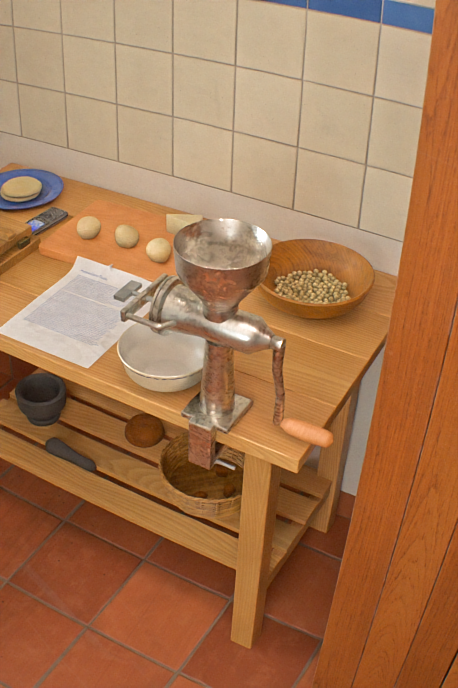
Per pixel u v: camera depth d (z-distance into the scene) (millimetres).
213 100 1821
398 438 1235
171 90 1863
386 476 1286
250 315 1318
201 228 1323
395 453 1253
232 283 1225
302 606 2045
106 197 2069
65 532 2234
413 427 1210
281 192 1855
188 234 1313
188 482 2113
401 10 1501
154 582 2106
